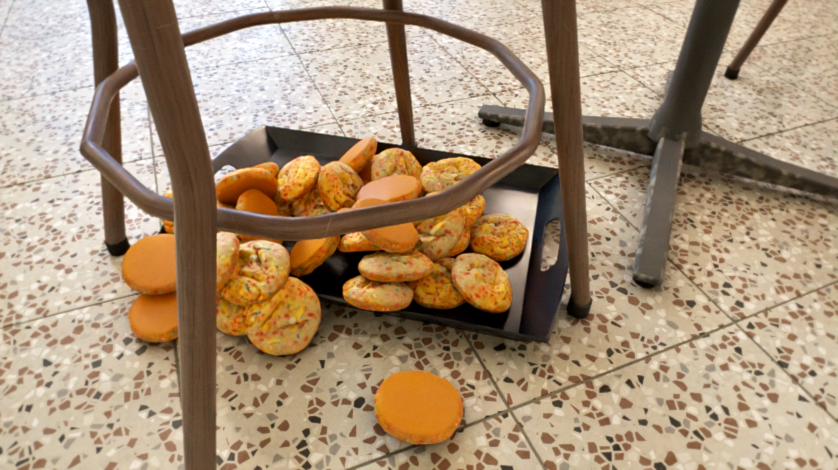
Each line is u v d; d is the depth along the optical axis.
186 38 0.615
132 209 0.793
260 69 1.133
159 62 0.274
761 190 0.857
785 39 1.319
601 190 0.848
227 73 1.117
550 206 0.782
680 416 0.564
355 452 0.530
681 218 0.802
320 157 0.893
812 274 0.721
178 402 0.565
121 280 0.690
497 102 1.047
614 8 1.440
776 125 1.008
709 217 0.805
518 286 0.691
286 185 0.745
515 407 0.571
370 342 0.627
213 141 0.930
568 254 0.606
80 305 0.658
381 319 0.652
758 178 0.849
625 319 0.659
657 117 0.856
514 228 0.749
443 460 0.526
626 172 0.885
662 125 0.846
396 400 0.542
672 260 0.736
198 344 0.383
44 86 1.068
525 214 0.796
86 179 0.845
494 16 1.376
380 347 0.623
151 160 0.885
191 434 0.424
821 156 0.934
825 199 0.844
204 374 0.398
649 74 1.152
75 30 1.276
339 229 0.384
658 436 0.547
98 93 0.509
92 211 0.788
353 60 1.171
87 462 0.515
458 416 0.537
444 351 0.620
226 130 0.956
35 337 0.621
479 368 0.604
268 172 0.703
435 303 0.650
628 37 1.297
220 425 0.548
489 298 0.632
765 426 0.556
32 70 1.120
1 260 0.711
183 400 0.410
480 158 0.852
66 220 0.773
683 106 0.820
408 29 1.302
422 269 0.632
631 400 0.577
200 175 0.323
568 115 0.493
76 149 0.906
